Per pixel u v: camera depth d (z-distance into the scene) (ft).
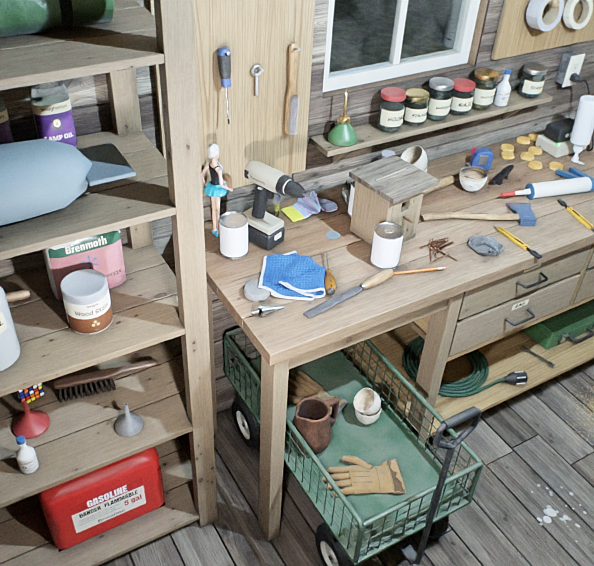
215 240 6.696
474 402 8.367
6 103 5.322
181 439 8.491
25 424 6.304
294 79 6.372
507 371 8.796
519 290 7.112
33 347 5.475
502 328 7.392
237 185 6.821
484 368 8.821
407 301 6.102
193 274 5.412
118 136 5.763
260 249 6.612
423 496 6.240
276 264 6.395
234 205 7.032
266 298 6.024
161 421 6.533
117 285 6.066
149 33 4.524
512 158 8.220
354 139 6.885
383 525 6.215
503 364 8.891
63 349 5.471
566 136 8.219
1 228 4.679
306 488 6.940
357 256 6.588
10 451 6.200
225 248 6.410
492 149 8.391
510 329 7.496
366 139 7.018
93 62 4.112
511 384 8.623
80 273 5.590
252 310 5.924
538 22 7.333
